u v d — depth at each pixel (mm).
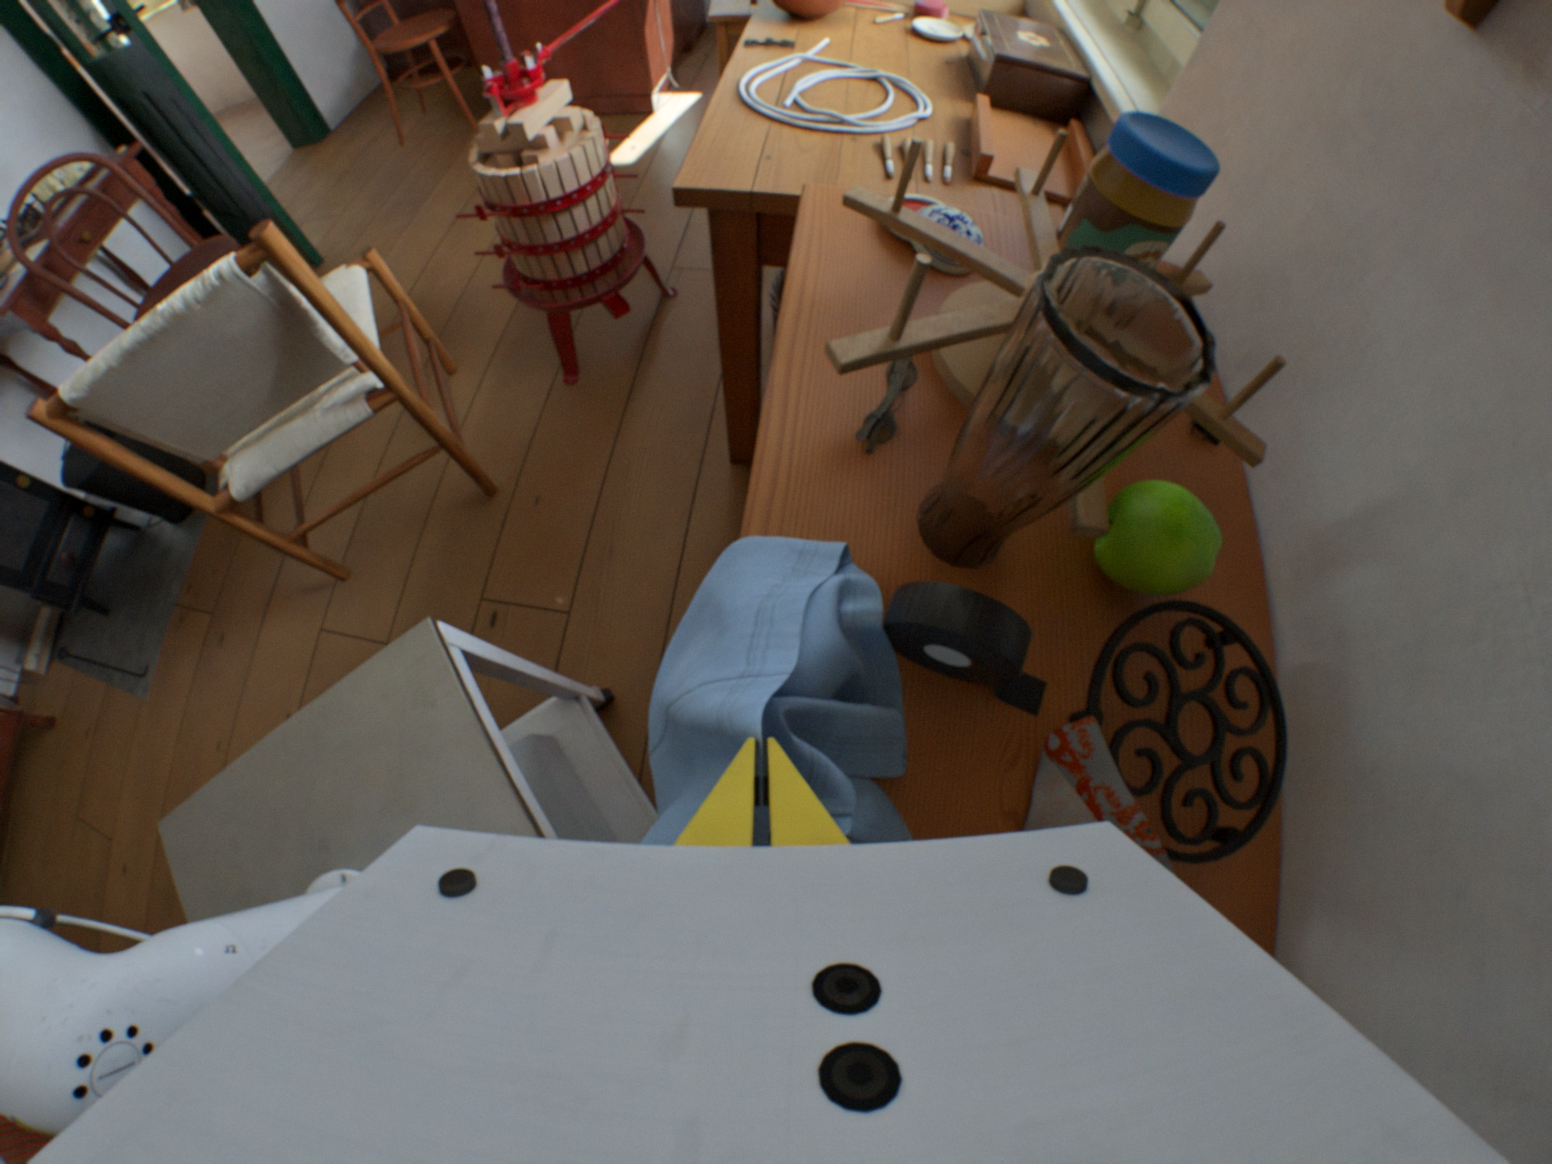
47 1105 103
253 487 803
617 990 53
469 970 53
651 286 1460
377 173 1768
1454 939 152
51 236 693
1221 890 280
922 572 347
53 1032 119
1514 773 144
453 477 1281
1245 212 349
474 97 1939
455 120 1871
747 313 797
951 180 563
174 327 502
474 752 446
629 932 63
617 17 1406
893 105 623
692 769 282
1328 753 268
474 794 435
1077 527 282
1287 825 289
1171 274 347
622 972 56
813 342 403
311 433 812
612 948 60
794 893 72
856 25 729
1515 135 114
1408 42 155
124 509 1296
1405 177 191
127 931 261
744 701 214
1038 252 347
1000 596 342
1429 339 199
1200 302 429
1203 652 300
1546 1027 93
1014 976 52
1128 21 569
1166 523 276
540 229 981
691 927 65
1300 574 313
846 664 281
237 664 1141
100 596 1203
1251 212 342
